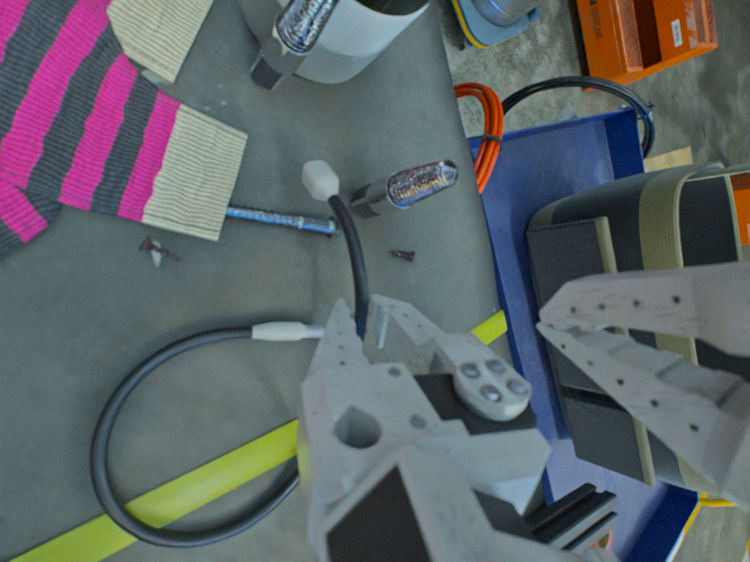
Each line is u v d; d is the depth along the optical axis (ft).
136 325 0.586
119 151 0.561
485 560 0.216
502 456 0.331
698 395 0.332
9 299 0.509
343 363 0.426
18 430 0.512
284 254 0.715
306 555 0.727
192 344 0.600
